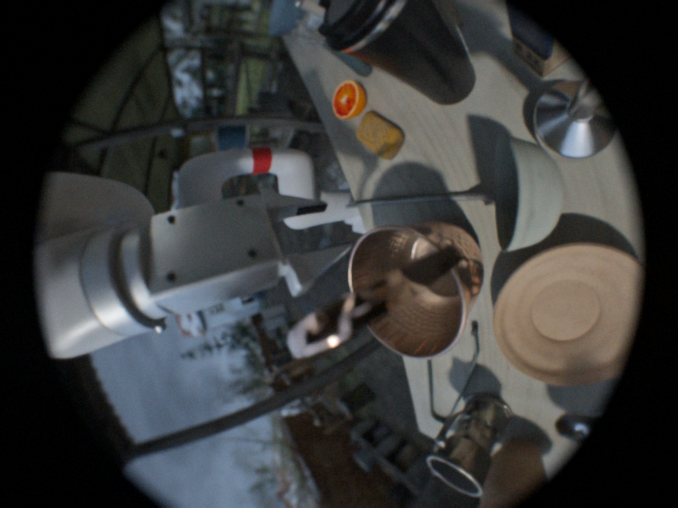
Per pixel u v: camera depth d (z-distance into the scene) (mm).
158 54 709
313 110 1528
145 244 63
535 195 55
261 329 11535
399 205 256
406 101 179
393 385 1617
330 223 1853
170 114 1595
